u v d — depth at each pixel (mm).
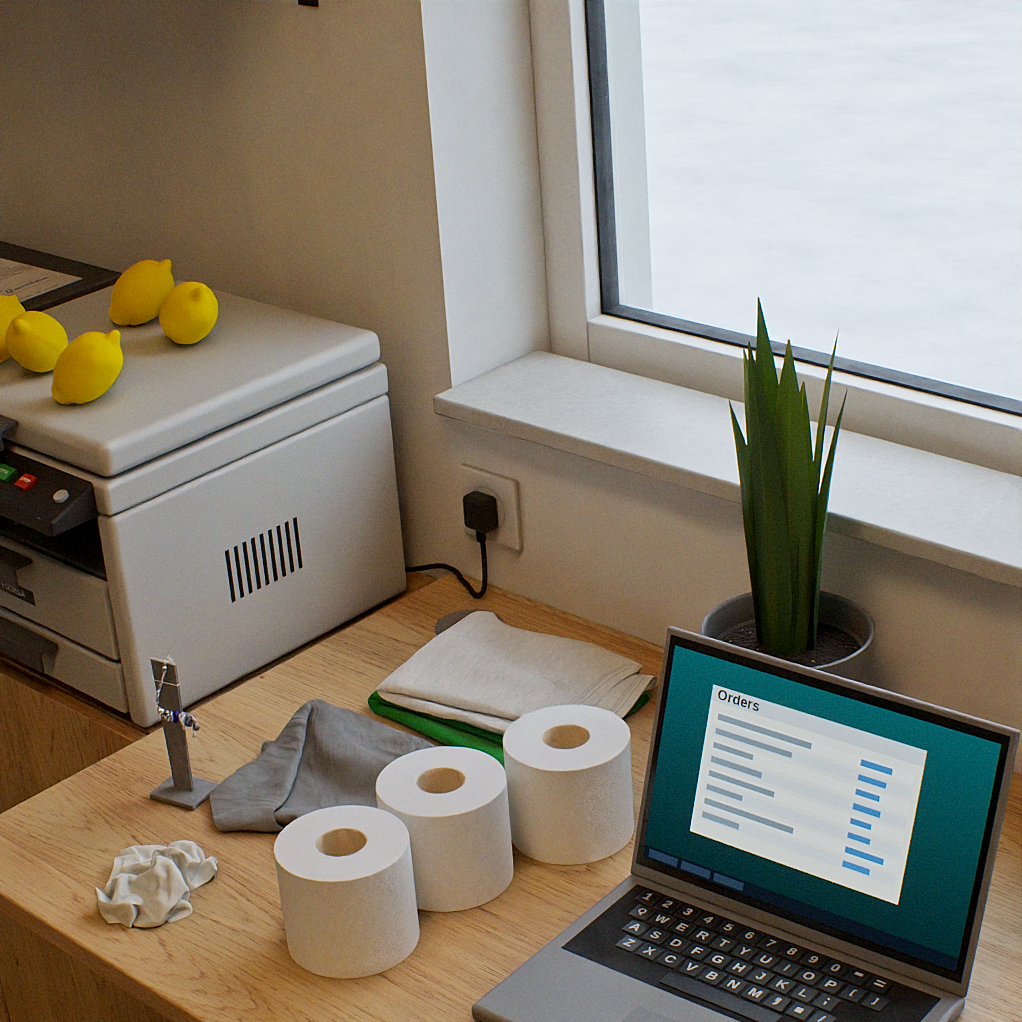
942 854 1621
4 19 2629
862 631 1942
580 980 1676
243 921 1805
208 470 2117
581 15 2207
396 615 2310
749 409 1814
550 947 1719
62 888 1865
